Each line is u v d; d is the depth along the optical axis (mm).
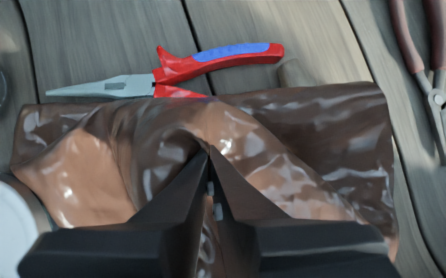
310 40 238
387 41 245
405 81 241
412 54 231
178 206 77
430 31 248
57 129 192
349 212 143
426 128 237
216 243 185
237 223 68
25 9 222
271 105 175
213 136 126
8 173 185
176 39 228
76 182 171
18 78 214
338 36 241
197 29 231
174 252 61
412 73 237
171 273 59
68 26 223
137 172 101
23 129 187
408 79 242
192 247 86
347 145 195
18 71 215
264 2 239
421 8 254
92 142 183
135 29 227
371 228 51
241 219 72
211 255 188
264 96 177
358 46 242
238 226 68
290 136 183
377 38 244
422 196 229
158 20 229
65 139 166
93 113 178
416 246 222
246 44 212
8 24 219
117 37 225
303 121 176
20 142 185
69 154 166
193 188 87
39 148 193
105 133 185
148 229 52
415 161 232
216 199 104
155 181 98
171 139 104
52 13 223
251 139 136
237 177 94
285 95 176
